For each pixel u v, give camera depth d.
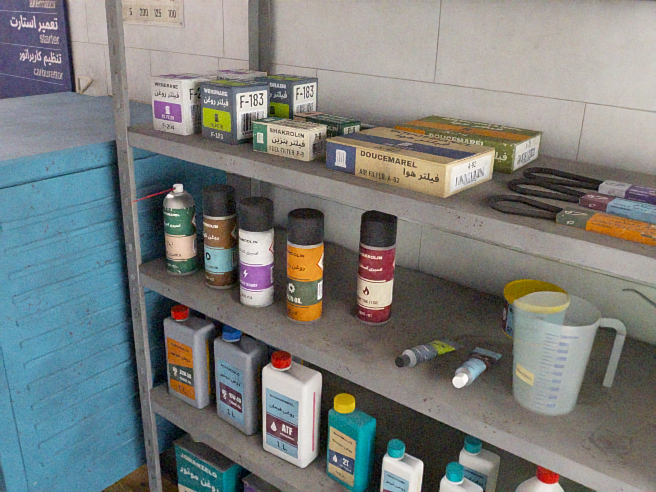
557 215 0.795
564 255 0.765
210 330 1.391
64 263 1.298
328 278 1.347
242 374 1.301
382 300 1.146
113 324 1.443
